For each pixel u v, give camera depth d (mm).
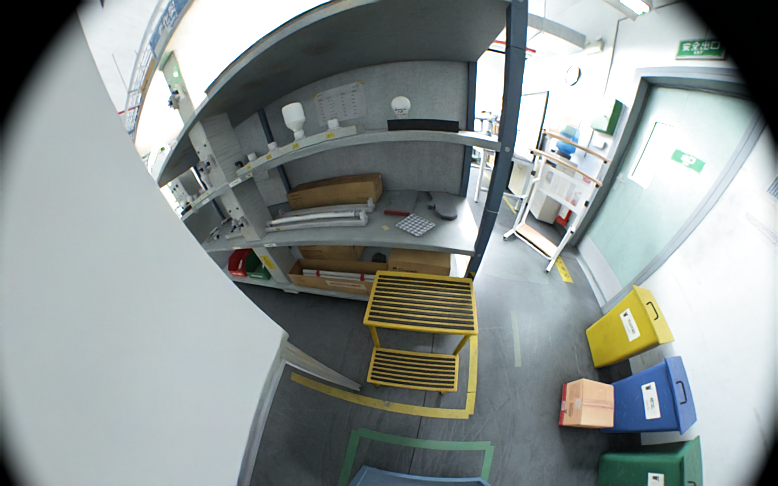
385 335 1040
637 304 313
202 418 102
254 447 185
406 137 337
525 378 744
